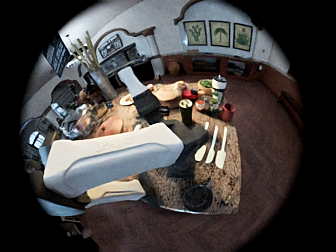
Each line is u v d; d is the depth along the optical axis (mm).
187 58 2405
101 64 3396
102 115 914
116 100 1044
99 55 2890
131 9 1045
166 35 2019
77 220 695
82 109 586
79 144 71
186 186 341
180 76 3061
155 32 1949
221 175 320
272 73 1167
